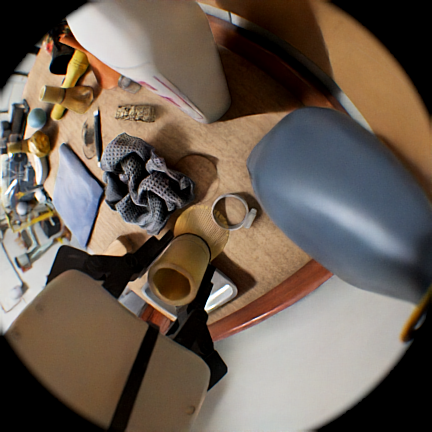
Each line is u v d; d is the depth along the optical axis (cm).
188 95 10.1
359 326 11.9
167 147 22.8
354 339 11.2
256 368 19.6
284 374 15.0
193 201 24.7
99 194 27.1
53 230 161.9
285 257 24.6
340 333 13.6
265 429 7.9
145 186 20.1
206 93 11.3
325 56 7.2
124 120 22.6
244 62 16.5
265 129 19.3
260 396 13.9
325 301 20.0
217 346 32.3
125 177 23.1
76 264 7.2
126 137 19.1
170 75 6.9
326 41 5.6
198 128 21.1
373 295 13.0
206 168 22.7
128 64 5.2
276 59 12.1
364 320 11.8
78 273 6.1
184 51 5.6
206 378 5.8
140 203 23.5
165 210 24.5
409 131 5.1
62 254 6.9
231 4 7.0
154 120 21.5
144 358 5.0
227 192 23.2
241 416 11.9
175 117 21.1
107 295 6.4
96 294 6.0
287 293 22.7
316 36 5.9
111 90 21.1
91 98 22.1
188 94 9.9
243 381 18.6
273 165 5.3
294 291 21.7
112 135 23.9
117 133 23.6
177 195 21.9
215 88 11.5
